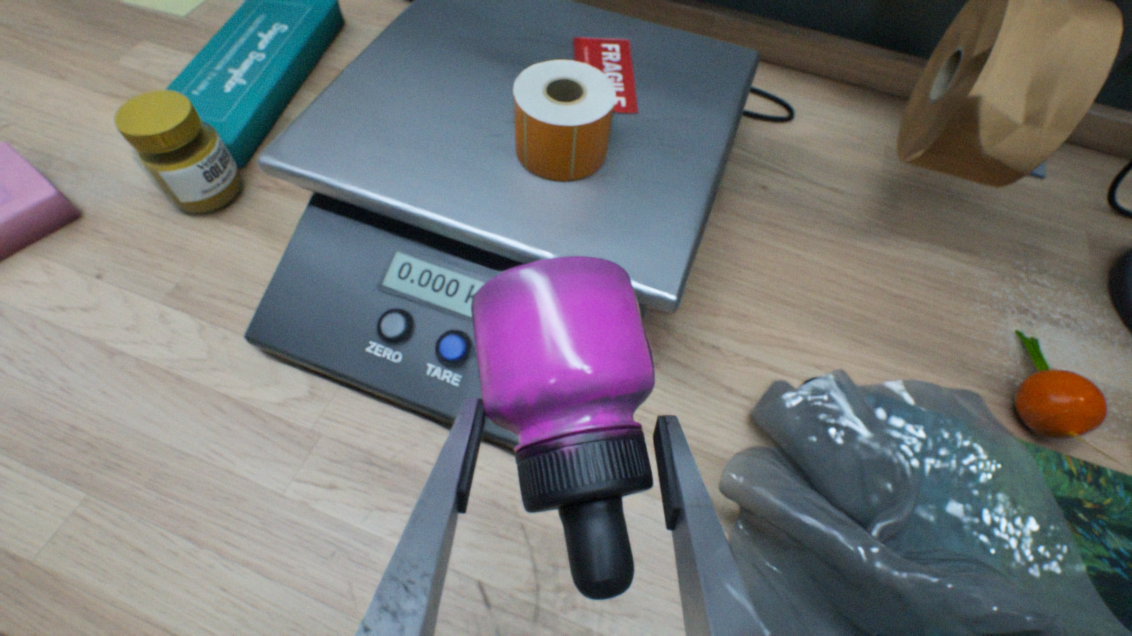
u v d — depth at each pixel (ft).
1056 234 1.758
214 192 1.545
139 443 1.245
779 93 2.061
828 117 2.003
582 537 0.456
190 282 1.476
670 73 1.550
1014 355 1.507
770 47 2.111
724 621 0.347
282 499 1.199
